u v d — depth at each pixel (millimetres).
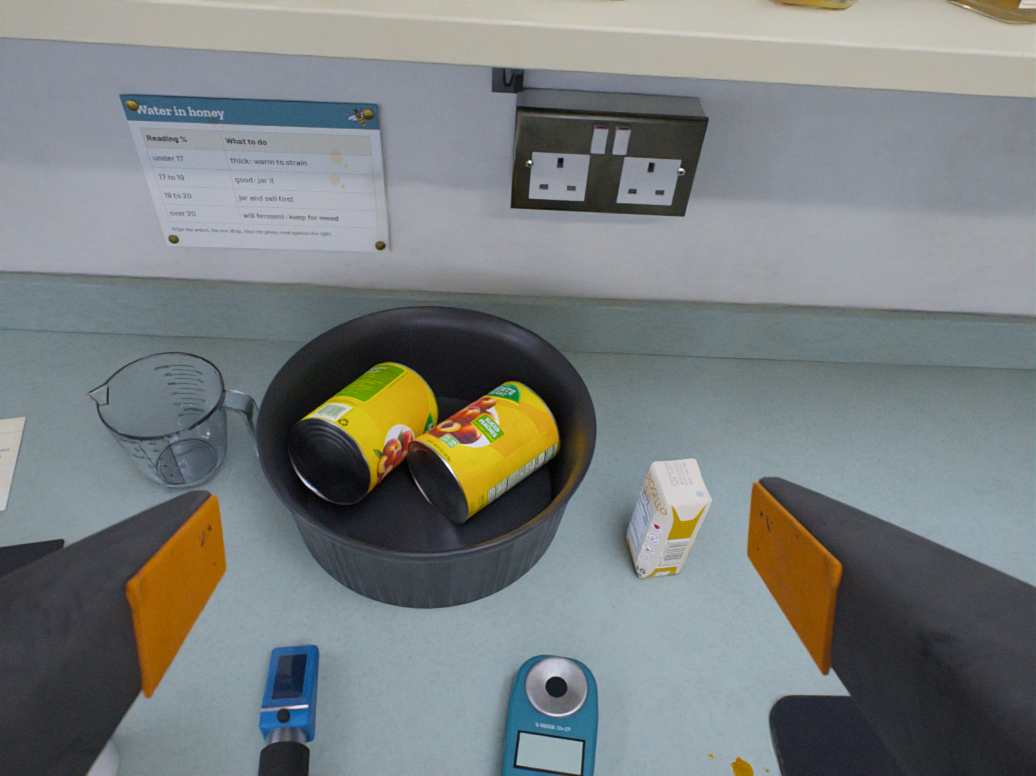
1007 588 102
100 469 665
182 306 754
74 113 634
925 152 668
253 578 604
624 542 649
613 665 575
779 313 772
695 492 561
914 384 803
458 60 371
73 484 653
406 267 747
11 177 674
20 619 96
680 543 585
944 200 702
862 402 780
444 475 608
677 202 652
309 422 593
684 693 564
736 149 664
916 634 94
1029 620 94
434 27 360
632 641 589
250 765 512
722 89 627
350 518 641
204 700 538
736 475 706
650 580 626
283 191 683
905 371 816
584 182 637
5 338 764
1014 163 677
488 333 688
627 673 571
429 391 659
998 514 694
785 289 772
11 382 726
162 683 544
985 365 824
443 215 707
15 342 762
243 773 508
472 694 553
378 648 572
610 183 638
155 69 610
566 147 615
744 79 379
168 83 618
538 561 631
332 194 686
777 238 729
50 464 665
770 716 554
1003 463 737
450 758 523
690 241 730
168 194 684
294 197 688
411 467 650
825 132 654
